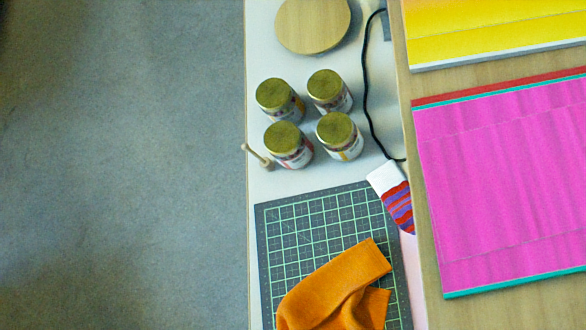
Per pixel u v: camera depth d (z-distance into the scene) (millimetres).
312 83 1017
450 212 524
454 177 536
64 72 2216
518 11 595
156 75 2189
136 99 2157
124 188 2033
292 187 1042
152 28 2265
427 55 585
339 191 1031
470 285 502
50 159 2089
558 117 551
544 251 509
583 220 515
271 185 1046
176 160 2059
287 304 941
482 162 540
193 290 1892
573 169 532
